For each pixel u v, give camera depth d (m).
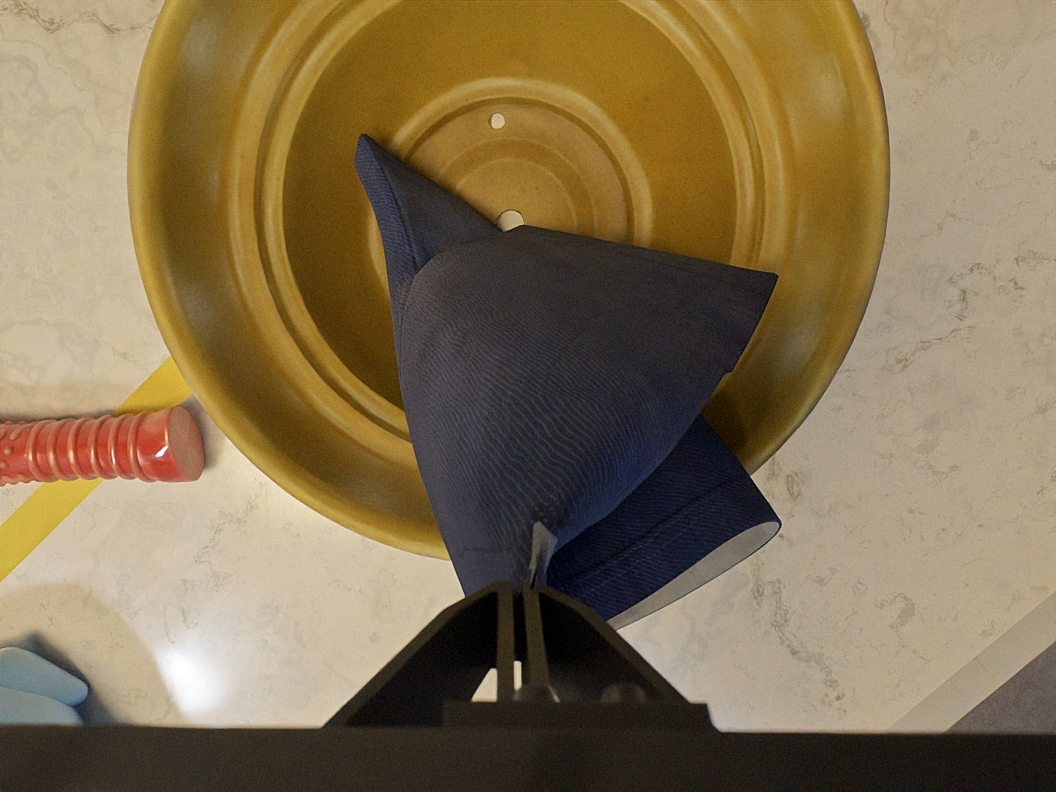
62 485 0.459
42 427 0.424
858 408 0.454
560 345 0.214
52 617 0.472
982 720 1.348
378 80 0.385
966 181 0.435
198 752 0.055
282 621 0.473
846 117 0.312
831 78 0.313
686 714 0.063
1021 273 0.443
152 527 0.464
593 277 0.309
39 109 0.427
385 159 0.381
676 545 0.298
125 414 0.430
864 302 0.314
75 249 0.438
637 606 0.309
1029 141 0.431
